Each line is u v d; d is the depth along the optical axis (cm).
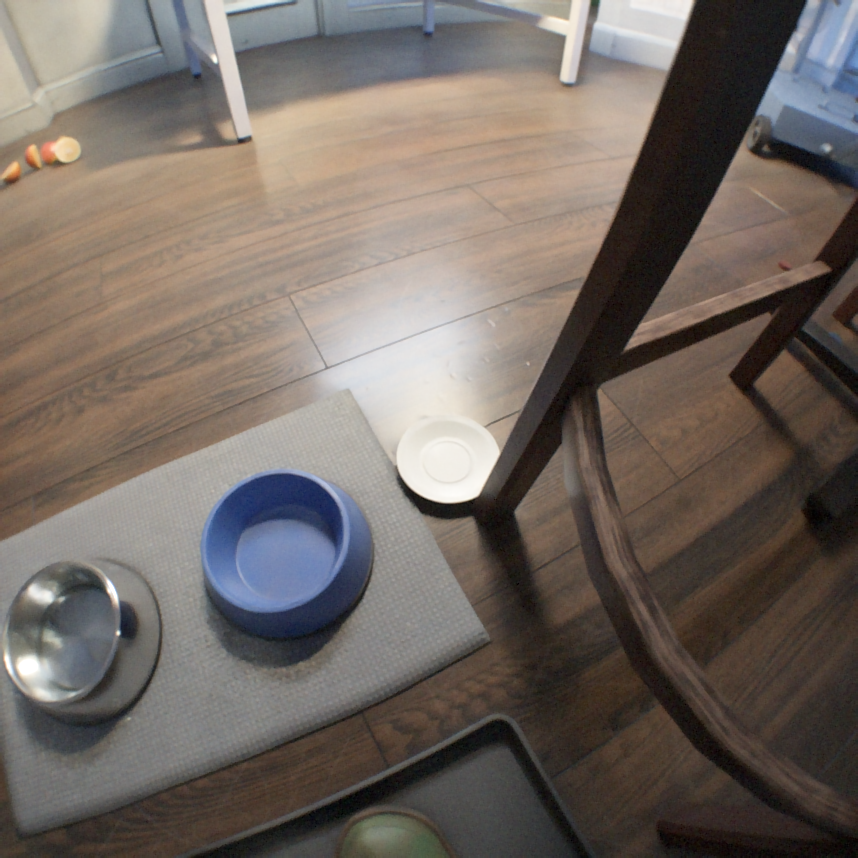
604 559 24.2
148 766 35.6
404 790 35.3
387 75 140.1
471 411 58.1
